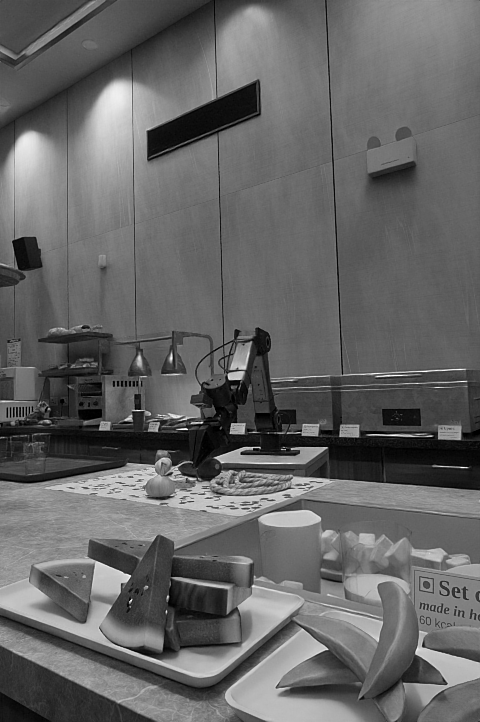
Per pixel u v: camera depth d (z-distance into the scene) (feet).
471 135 9.087
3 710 1.609
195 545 2.415
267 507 3.068
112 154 14.834
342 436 7.784
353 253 10.310
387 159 9.739
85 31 13.799
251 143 11.920
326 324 10.595
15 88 16.224
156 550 1.442
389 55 10.042
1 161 18.437
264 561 2.543
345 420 8.234
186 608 1.465
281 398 8.953
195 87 13.032
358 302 10.203
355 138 10.390
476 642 1.114
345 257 10.409
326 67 10.849
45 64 15.107
